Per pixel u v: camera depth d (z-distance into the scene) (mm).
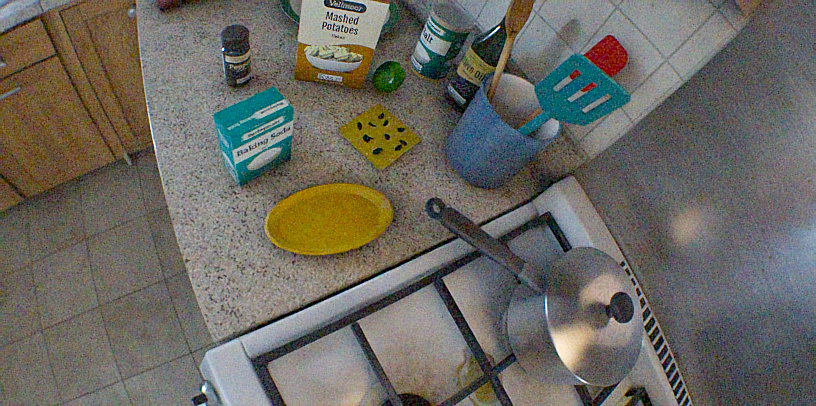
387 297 433
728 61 287
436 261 503
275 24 632
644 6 357
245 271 427
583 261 410
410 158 572
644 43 383
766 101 261
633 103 438
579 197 550
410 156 574
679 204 422
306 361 413
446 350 466
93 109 953
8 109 683
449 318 487
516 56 593
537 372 412
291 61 597
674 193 424
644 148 446
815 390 239
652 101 410
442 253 511
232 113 386
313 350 421
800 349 268
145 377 1022
